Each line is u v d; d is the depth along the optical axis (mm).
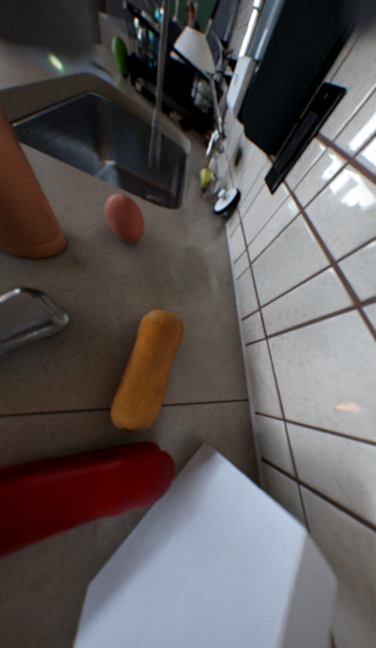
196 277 288
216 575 73
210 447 159
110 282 209
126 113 582
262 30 204
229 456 179
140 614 76
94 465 105
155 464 107
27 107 330
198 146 653
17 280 163
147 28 517
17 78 314
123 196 213
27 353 142
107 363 166
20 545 81
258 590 62
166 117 634
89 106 522
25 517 84
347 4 163
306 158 209
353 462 114
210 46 1423
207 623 62
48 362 146
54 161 260
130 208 213
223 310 281
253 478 180
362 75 159
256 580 65
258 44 209
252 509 88
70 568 105
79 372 152
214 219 424
